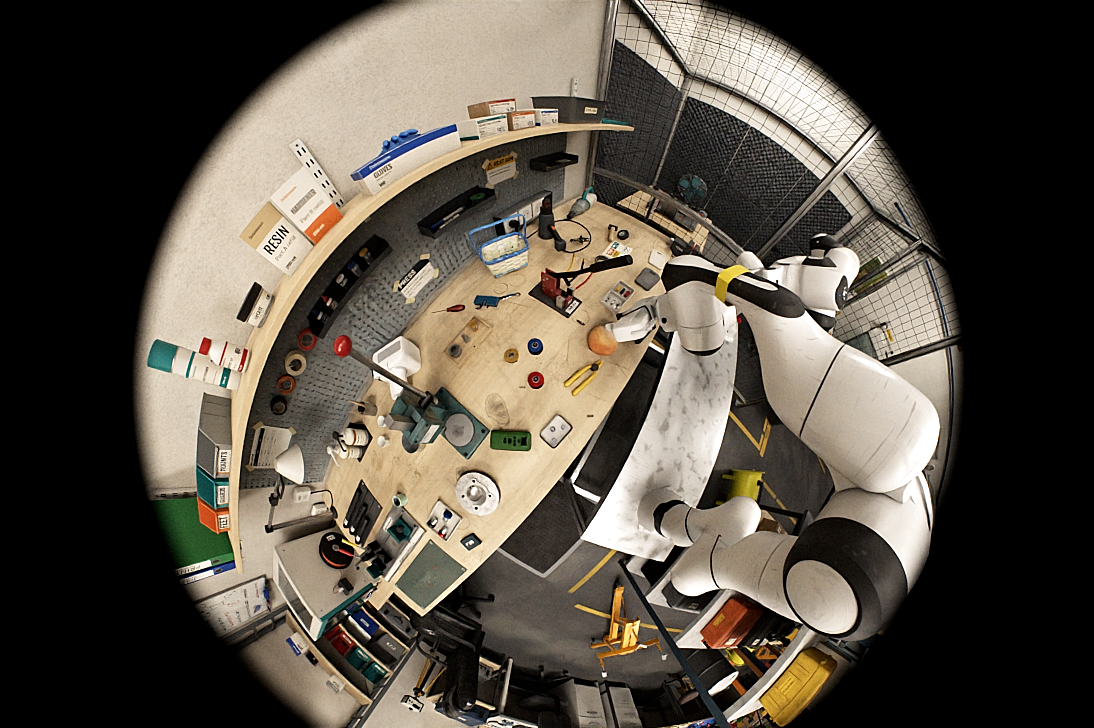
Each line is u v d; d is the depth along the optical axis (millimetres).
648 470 599
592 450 1461
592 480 1409
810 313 179
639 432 631
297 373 268
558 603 1119
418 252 490
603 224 845
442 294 736
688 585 197
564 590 1161
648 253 797
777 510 764
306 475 390
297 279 123
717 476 1368
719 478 1362
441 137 153
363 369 580
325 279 261
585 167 736
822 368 63
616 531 552
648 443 620
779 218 689
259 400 170
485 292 731
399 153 131
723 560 168
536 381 622
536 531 1310
